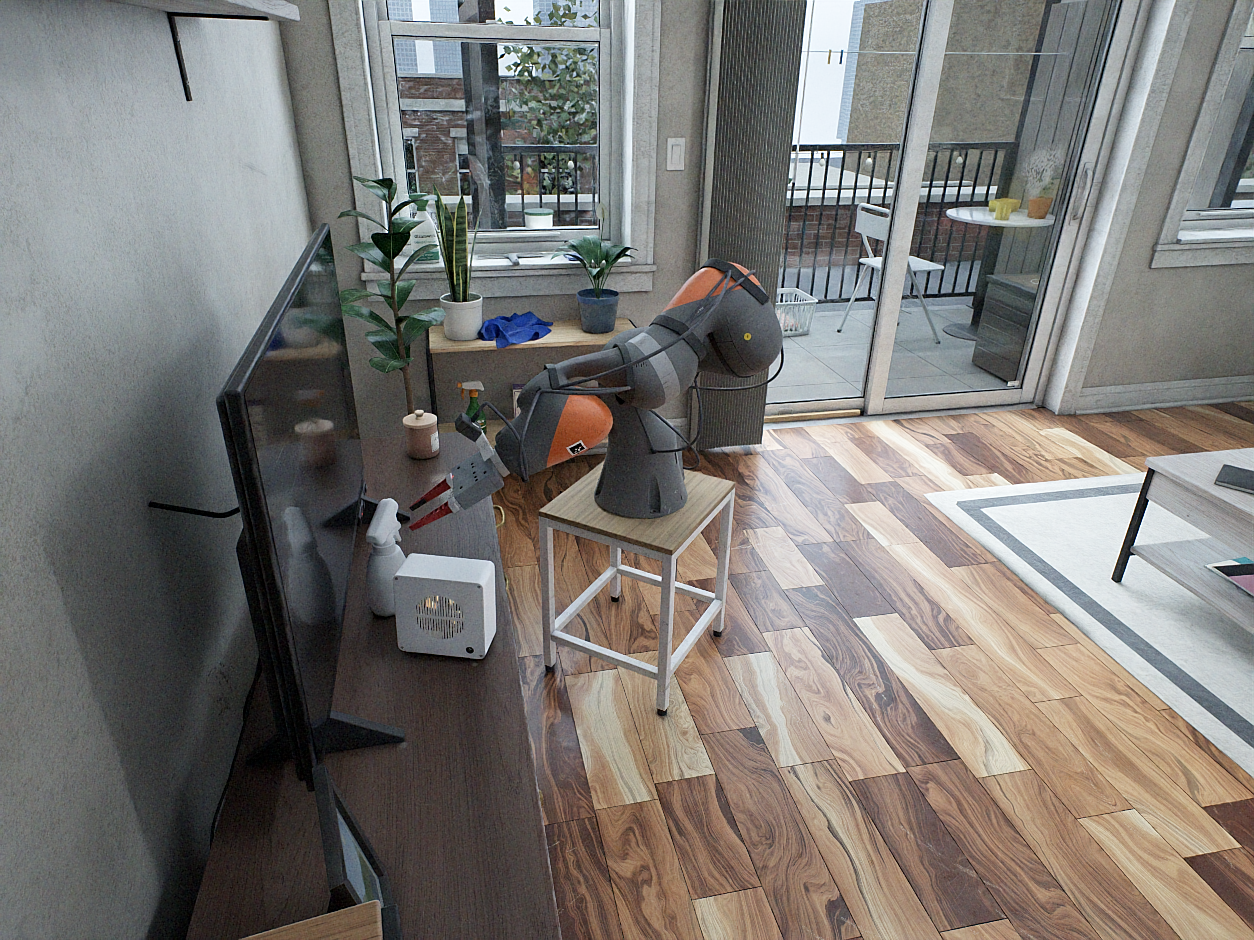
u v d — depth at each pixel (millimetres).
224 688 1429
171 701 1178
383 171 3020
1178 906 1676
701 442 3498
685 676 2249
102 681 967
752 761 1981
